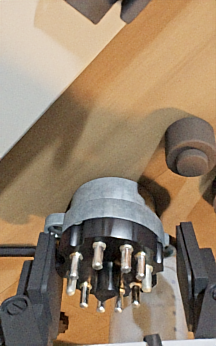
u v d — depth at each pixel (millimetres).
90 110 182
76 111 183
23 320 164
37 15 142
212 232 232
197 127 176
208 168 181
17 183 216
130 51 162
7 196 223
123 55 164
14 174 211
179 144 173
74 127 189
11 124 174
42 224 237
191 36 157
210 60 163
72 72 156
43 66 155
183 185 209
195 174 178
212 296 169
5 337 157
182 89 172
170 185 210
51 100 165
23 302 174
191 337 316
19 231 243
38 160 204
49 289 183
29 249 248
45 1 139
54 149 199
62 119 186
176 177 206
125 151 197
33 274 181
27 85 161
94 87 174
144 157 198
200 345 139
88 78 171
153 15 152
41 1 139
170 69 166
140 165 202
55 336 188
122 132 189
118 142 193
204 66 164
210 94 173
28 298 173
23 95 164
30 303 171
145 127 186
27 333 158
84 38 147
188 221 205
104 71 169
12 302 173
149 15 152
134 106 179
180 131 177
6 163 207
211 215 223
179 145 173
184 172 178
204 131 176
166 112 180
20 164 207
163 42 159
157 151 195
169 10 151
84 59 152
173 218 226
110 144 194
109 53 163
